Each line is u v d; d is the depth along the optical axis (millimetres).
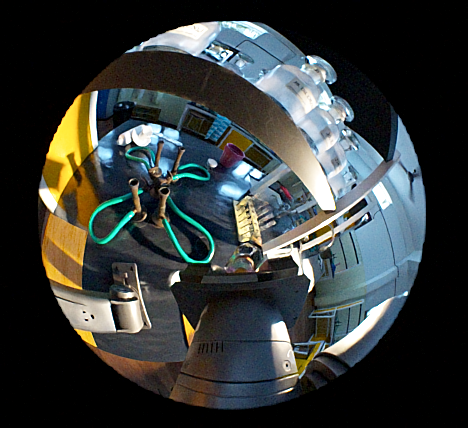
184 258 282
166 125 1765
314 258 974
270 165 3262
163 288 223
